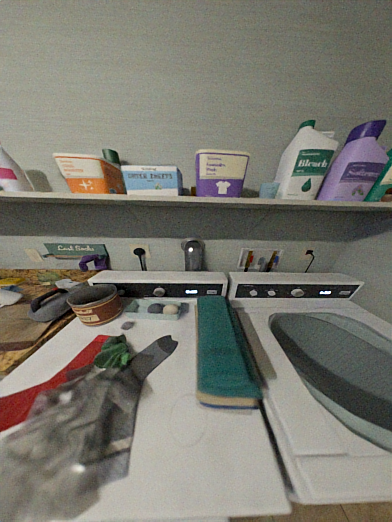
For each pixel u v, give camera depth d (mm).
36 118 509
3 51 428
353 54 446
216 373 275
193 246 720
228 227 749
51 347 449
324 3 396
